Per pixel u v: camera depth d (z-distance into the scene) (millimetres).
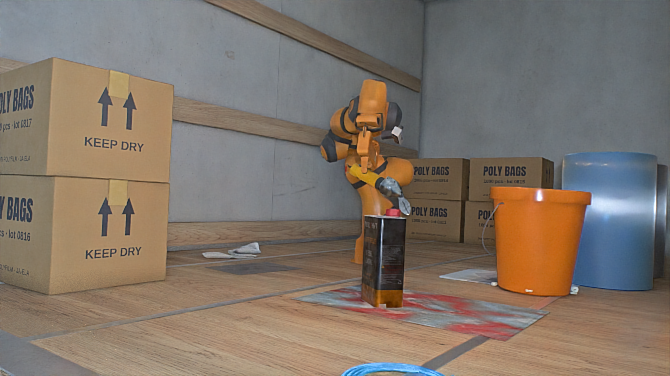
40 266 1074
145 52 1835
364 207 1810
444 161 3044
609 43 2934
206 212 2081
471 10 3436
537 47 3172
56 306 962
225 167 2157
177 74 1949
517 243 1321
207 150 2077
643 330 979
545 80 3136
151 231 1261
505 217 1347
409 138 3493
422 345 814
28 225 1106
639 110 2832
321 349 768
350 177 1784
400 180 1814
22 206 1123
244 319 931
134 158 1211
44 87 1077
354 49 2890
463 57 3456
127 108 1193
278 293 1189
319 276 1482
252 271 1513
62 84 1075
